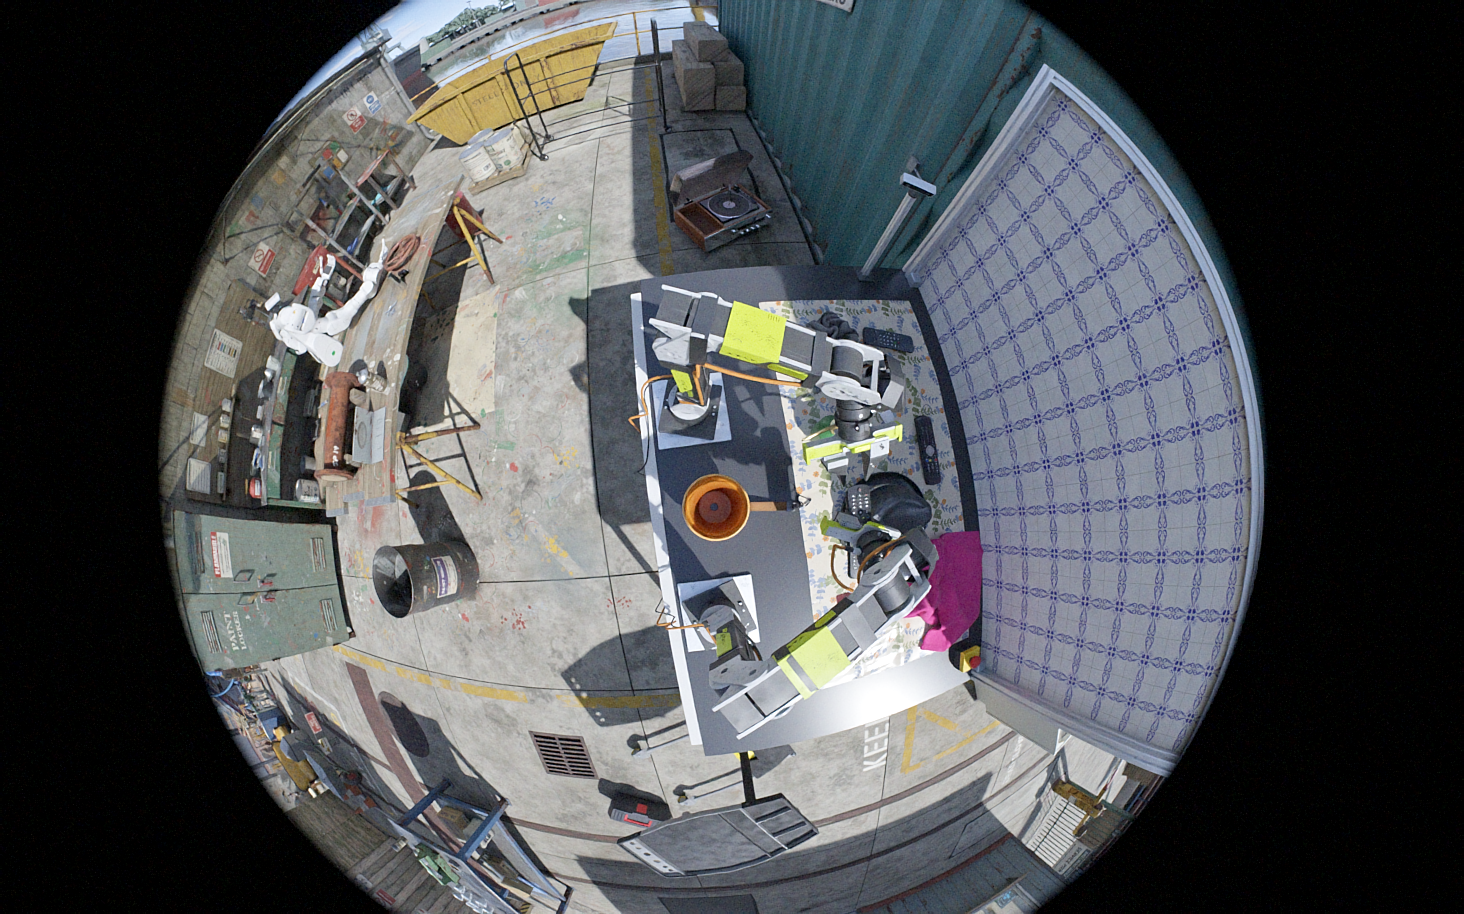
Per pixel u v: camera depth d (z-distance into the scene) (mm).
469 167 1801
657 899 1216
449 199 1229
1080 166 186
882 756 1521
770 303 933
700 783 1507
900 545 438
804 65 1061
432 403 1828
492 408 1822
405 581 1333
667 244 1984
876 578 400
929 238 772
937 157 704
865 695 778
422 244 1176
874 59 605
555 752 1526
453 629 1624
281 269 870
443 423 1808
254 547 688
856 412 512
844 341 446
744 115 2279
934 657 790
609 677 1616
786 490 860
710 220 1913
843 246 1636
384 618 1602
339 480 925
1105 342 331
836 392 467
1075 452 469
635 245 1986
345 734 1308
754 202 1848
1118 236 193
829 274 954
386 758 1339
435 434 1371
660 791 1491
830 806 1458
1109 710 217
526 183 2127
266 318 857
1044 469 575
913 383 904
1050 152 239
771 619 814
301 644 897
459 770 1426
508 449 1789
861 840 1369
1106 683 265
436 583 1278
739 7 1178
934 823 1349
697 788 1500
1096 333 349
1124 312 256
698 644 793
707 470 865
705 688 785
